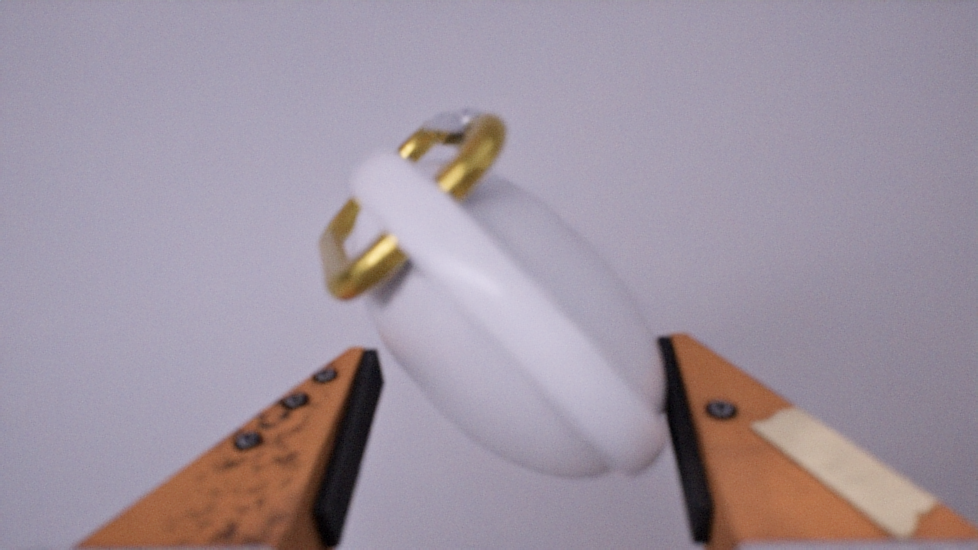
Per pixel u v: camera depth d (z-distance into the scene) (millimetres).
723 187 306
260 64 324
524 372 64
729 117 306
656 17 310
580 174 311
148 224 326
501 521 309
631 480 305
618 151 310
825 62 304
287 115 322
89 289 327
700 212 306
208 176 324
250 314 321
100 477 324
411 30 319
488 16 316
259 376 319
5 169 332
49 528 325
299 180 321
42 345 328
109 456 324
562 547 306
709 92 307
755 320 303
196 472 86
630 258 308
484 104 315
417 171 70
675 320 305
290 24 323
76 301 328
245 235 322
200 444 321
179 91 327
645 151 309
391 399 314
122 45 330
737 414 86
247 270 321
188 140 326
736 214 305
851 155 302
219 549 72
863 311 299
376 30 320
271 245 321
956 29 300
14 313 330
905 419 296
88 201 329
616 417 66
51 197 330
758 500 73
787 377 301
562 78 313
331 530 84
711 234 305
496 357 75
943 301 297
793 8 305
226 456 88
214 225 323
